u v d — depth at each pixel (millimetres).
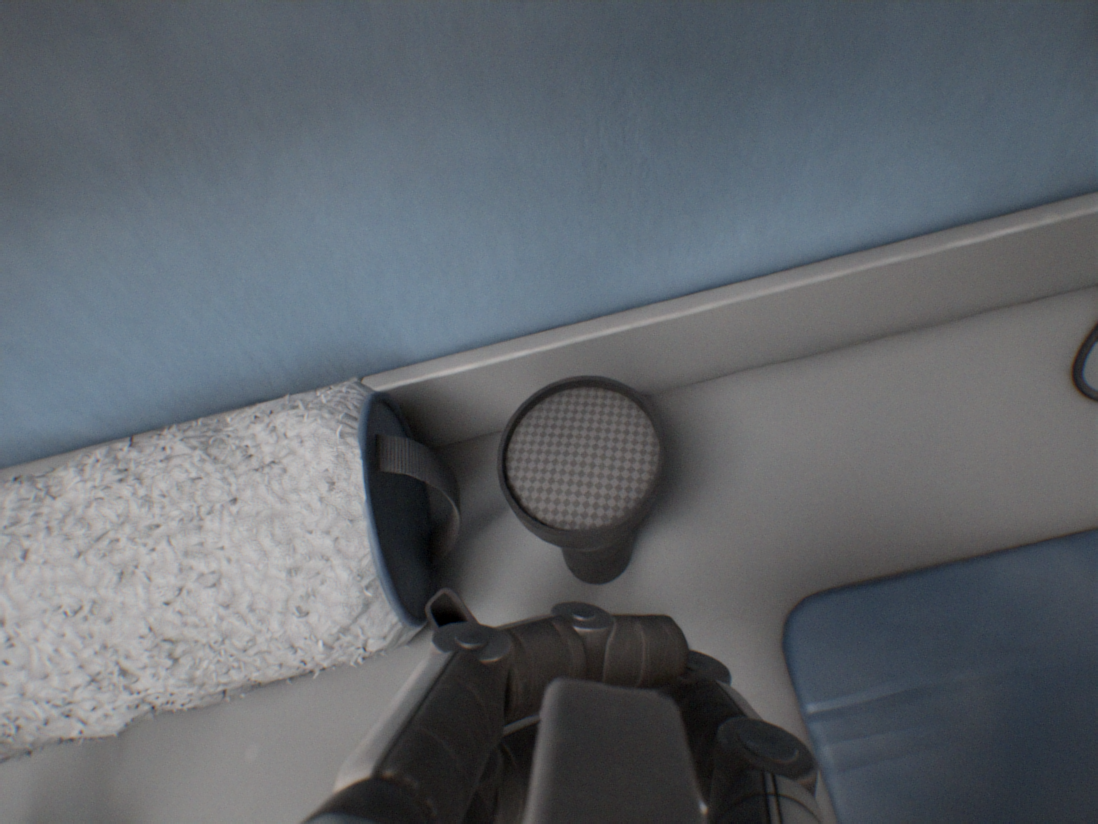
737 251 426
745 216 407
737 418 462
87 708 335
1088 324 454
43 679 319
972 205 426
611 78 335
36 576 317
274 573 312
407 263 397
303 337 427
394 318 426
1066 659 325
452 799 94
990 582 353
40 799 397
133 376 430
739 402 470
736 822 108
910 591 358
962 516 392
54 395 432
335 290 404
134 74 303
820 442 439
